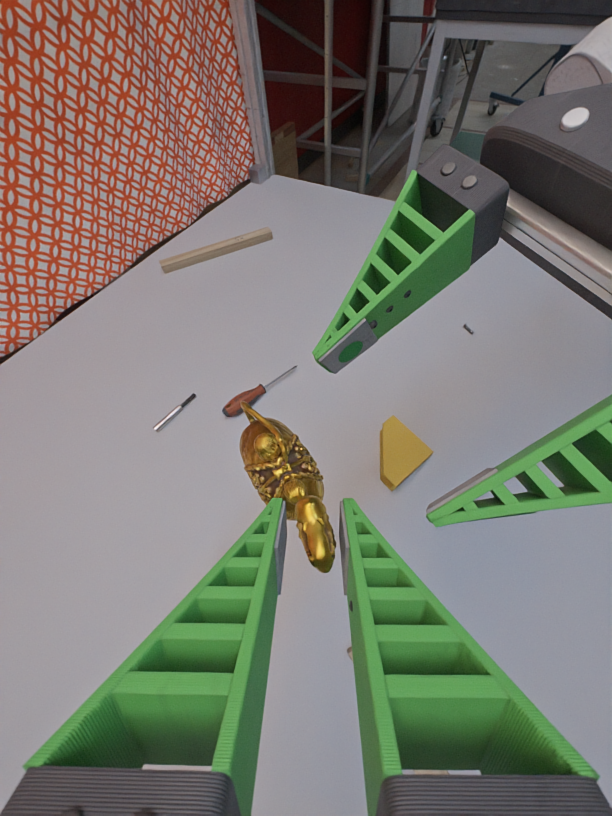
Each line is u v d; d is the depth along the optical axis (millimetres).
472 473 402
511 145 84
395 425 412
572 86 112
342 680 298
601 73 102
